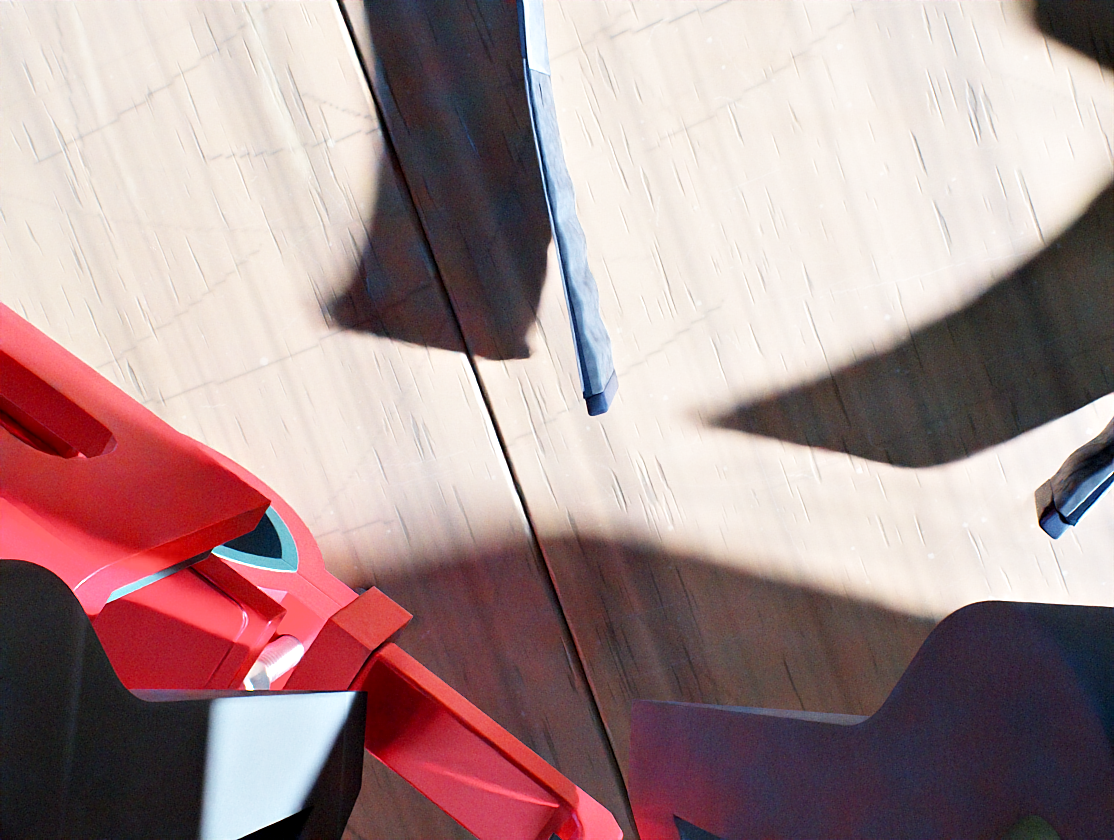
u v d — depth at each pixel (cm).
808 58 15.7
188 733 6.3
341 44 17.3
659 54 16.2
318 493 18.6
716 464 16.9
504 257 17.2
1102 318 15.3
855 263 15.9
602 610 17.7
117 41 18.3
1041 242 15.3
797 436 16.5
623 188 16.6
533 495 17.7
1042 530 15.9
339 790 10.0
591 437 17.3
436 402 17.8
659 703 10.0
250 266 18.3
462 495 18.0
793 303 16.2
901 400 16.1
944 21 15.2
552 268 17.0
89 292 19.1
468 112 17.0
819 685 17.0
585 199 16.8
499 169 17.0
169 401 19.0
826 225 16.0
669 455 17.0
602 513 17.4
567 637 17.9
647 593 17.4
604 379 15.8
